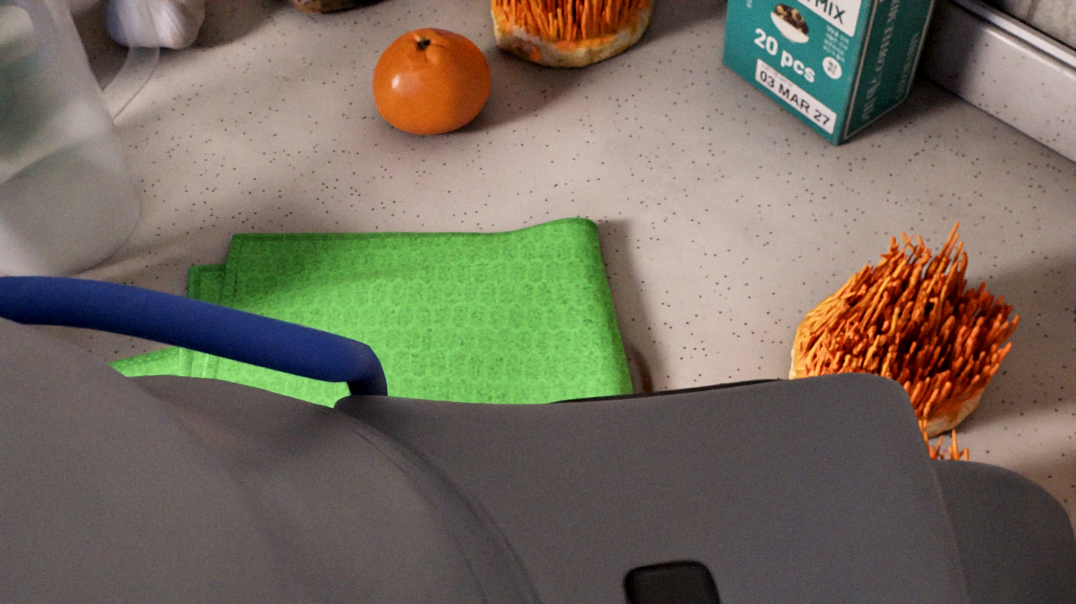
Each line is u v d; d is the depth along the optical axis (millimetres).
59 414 105
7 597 88
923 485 166
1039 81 692
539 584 169
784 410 167
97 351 731
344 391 684
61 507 97
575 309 691
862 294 642
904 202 715
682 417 169
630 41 773
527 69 781
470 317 695
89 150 791
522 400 678
